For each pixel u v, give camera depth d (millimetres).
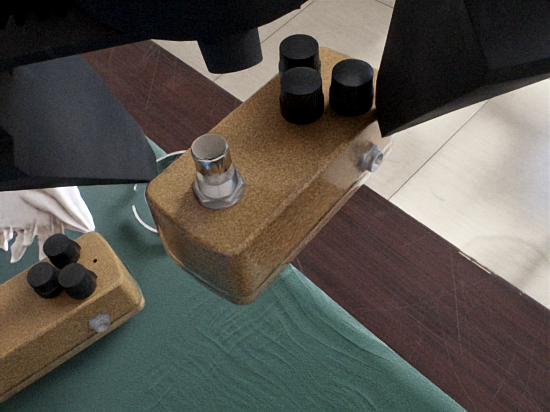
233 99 390
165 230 174
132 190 360
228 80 1493
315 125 184
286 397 272
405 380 267
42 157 121
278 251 177
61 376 300
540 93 1285
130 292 288
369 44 1471
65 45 101
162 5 80
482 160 1216
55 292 274
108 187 365
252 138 182
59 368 302
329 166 176
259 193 169
